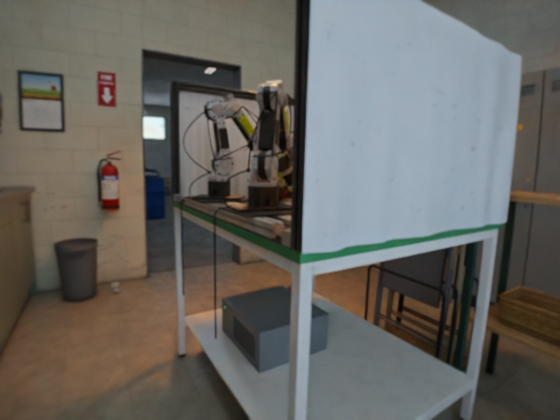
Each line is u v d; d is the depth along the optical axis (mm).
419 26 783
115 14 2656
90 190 2745
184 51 2989
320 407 1120
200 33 3040
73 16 2504
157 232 5215
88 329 2058
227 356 1426
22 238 2198
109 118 2747
